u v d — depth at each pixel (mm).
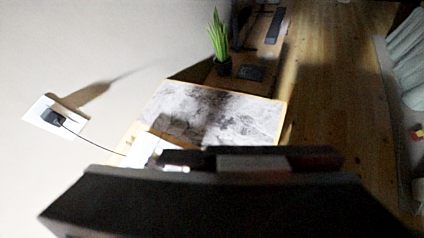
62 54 268
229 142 376
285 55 1479
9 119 219
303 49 1465
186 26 602
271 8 1236
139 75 474
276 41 955
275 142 347
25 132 246
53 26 238
